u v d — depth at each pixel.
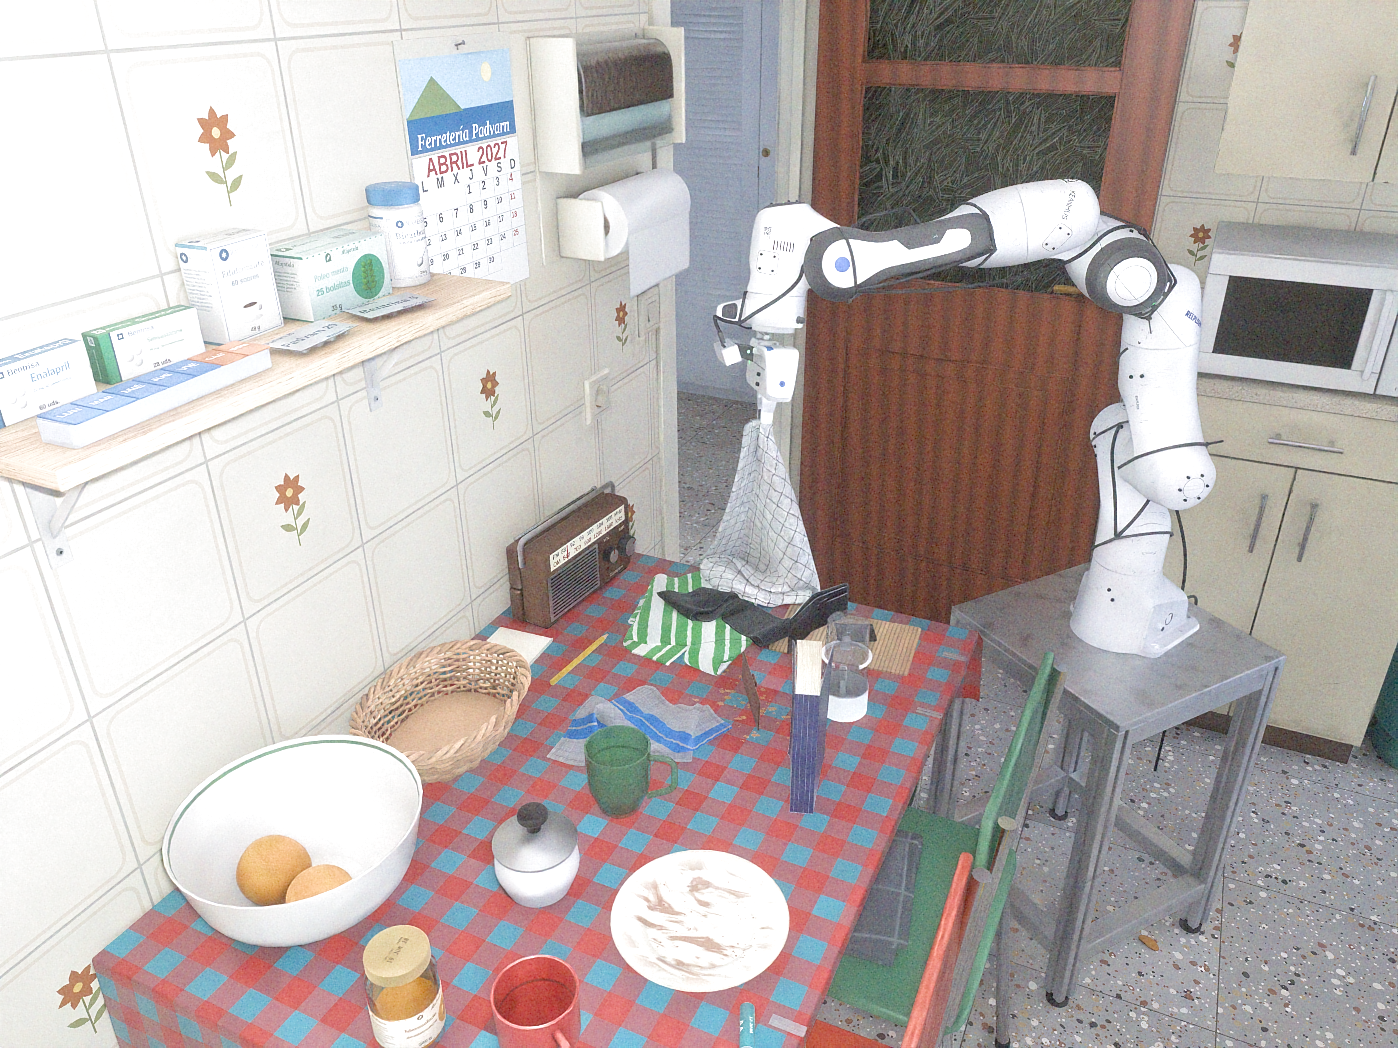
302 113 1.157
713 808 1.300
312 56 1.154
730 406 4.560
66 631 1.020
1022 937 2.052
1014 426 2.642
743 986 1.072
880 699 1.492
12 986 1.042
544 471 1.756
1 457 0.823
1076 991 1.943
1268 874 2.192
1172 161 2.389
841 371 2.793
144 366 0.989
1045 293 2.480
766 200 4.112
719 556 1.759
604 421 1.909
